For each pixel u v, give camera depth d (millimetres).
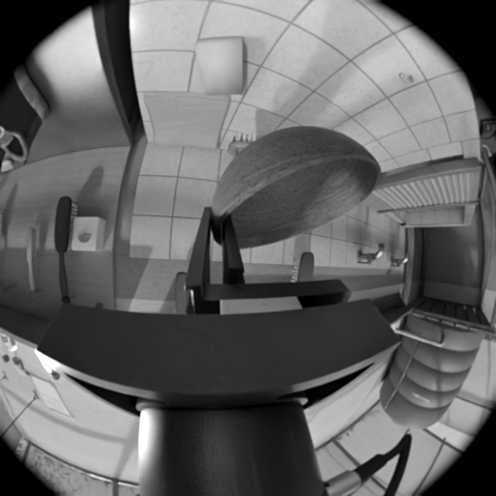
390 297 732
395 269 757
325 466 597
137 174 337
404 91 74
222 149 391
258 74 150
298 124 263
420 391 446
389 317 614
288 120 256
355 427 957
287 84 163
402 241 789
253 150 62
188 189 373
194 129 295
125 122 230
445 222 458
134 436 345
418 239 1004
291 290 51
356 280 610
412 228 761
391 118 147
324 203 139
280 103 211
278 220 160
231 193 66
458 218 359
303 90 169
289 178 134
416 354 616
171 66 123
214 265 417
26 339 135
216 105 223
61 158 230
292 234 161
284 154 52
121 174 307
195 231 387
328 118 221
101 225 287
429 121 89
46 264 247
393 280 772
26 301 213
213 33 72
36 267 232
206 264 63
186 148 360
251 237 152
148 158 333
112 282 322
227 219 87
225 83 151
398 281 811
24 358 191
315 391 59
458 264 653
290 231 161
